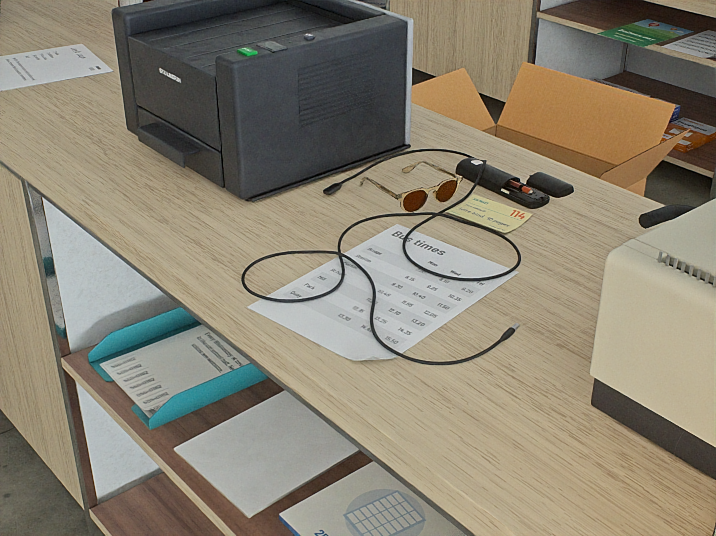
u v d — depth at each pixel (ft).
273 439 5.453
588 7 12.968
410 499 5.010
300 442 5.431
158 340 6.308
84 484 6.701
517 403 3.498
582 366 3.690
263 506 5.006
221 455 5.340
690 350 3.011
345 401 3.509
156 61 5.006
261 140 4.720
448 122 5.789
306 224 4.680
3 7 7.883
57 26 7.445
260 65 4.544
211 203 4.874
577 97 10.735
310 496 5.031
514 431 3.366
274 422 5.580
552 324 3.935
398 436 3.344
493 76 13.791
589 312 4.011
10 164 5.528
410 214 4.741
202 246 4.495
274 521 4.943
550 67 13.589
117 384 5.924
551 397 3.528
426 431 3.366
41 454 7.341
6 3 7.983
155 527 6.659
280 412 5.657
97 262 6.164
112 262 6.236
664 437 3.230
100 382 5.942
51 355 6.302
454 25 14.069
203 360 6.107
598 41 14.063
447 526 4.849
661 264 3.073
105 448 6.802
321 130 4.943
